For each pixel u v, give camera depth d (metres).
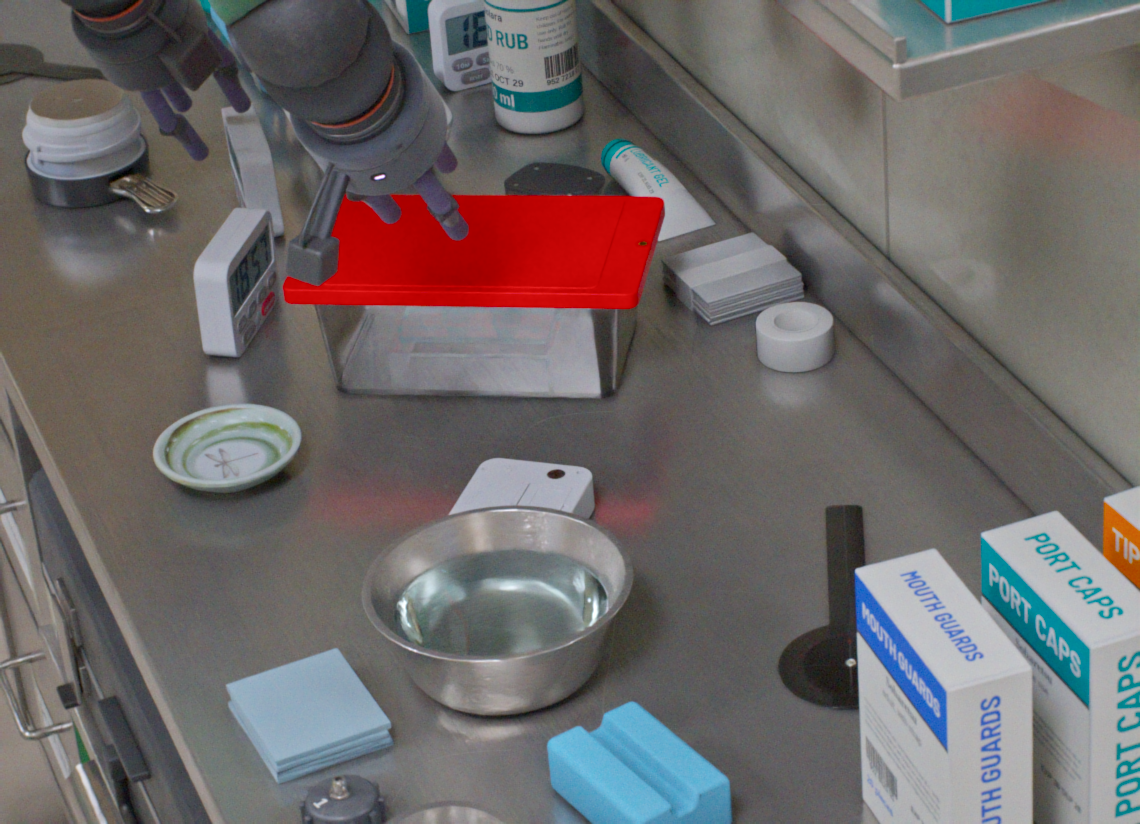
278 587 1.868
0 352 2.149
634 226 2.043
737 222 2.223
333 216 1.790
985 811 1.522
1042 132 1.759
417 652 1.692
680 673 1.759
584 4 2.431
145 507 1.958
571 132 2.372
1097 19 1.363
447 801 1.620
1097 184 1.711
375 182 1.798
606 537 1.774
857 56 1.372
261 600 1.857
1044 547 1.572
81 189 2.319
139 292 2.206
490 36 2.349
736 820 1.641
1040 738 1.583
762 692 1.737
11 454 2.529
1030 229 1.807
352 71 1.717
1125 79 1.558
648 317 2.115
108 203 2.332
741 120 2.213
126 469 2.000
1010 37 1.351
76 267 2.247
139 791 2.208
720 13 2.197
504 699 1.713
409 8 2.543
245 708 1.737
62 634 2.322
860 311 2.048
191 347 2.131
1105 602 1.527
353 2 1.674
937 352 1.943
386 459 1.984
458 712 1.744
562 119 2.370
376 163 1.777
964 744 1.496
